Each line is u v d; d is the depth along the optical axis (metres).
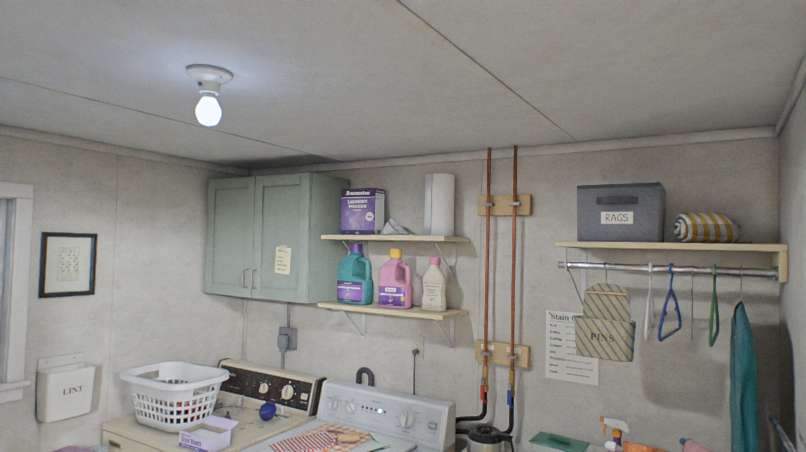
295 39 1.133
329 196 2.596
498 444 2.045
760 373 1.784
